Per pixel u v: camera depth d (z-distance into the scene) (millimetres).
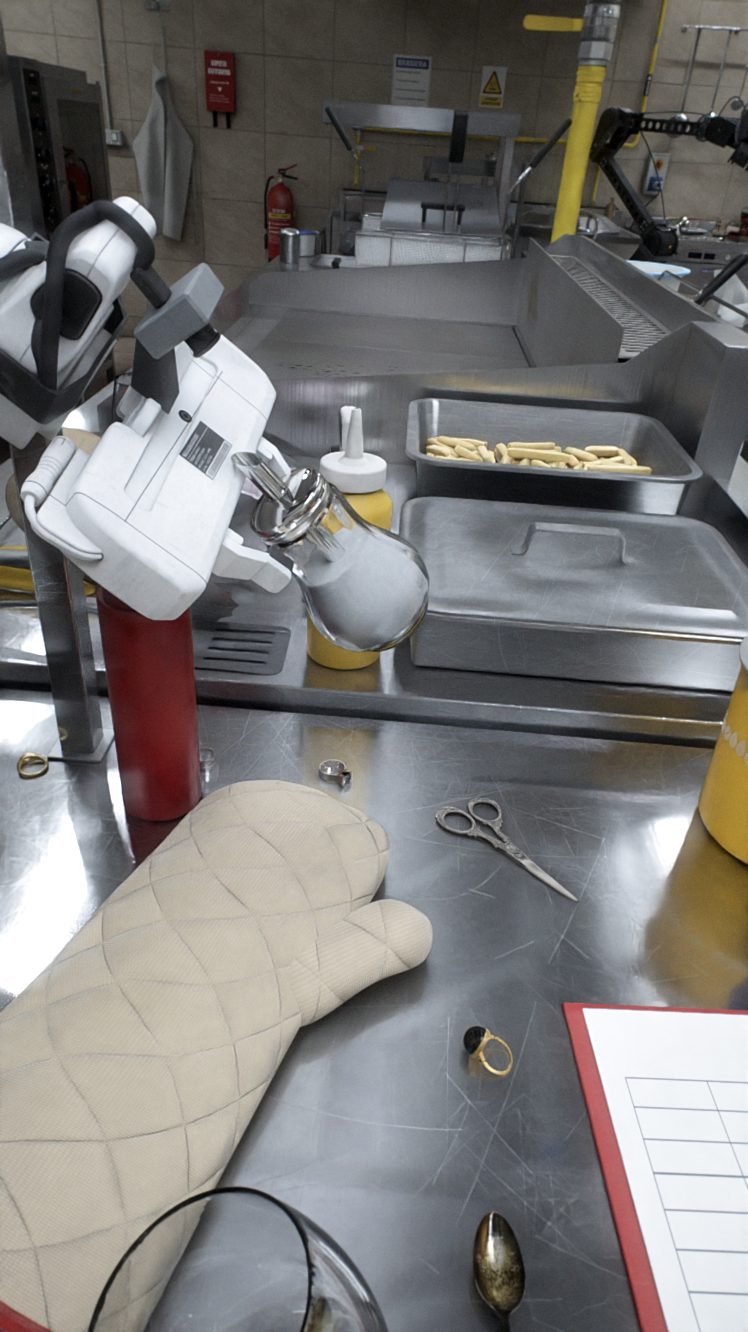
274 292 2197
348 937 463
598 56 2442
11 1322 314
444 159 3142
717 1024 468
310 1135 406
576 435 1124
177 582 401
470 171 3157
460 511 873
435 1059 443
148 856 515
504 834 591
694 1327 349
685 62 5007
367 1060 440
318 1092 424
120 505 397
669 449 1006
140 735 539
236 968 441
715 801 587
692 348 1069
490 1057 446
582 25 2497
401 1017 462
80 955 451
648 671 717
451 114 2665
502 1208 384
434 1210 382
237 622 781
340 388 1150
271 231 5430
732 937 526
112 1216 347
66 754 630
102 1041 402
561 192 2637
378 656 738
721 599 728
